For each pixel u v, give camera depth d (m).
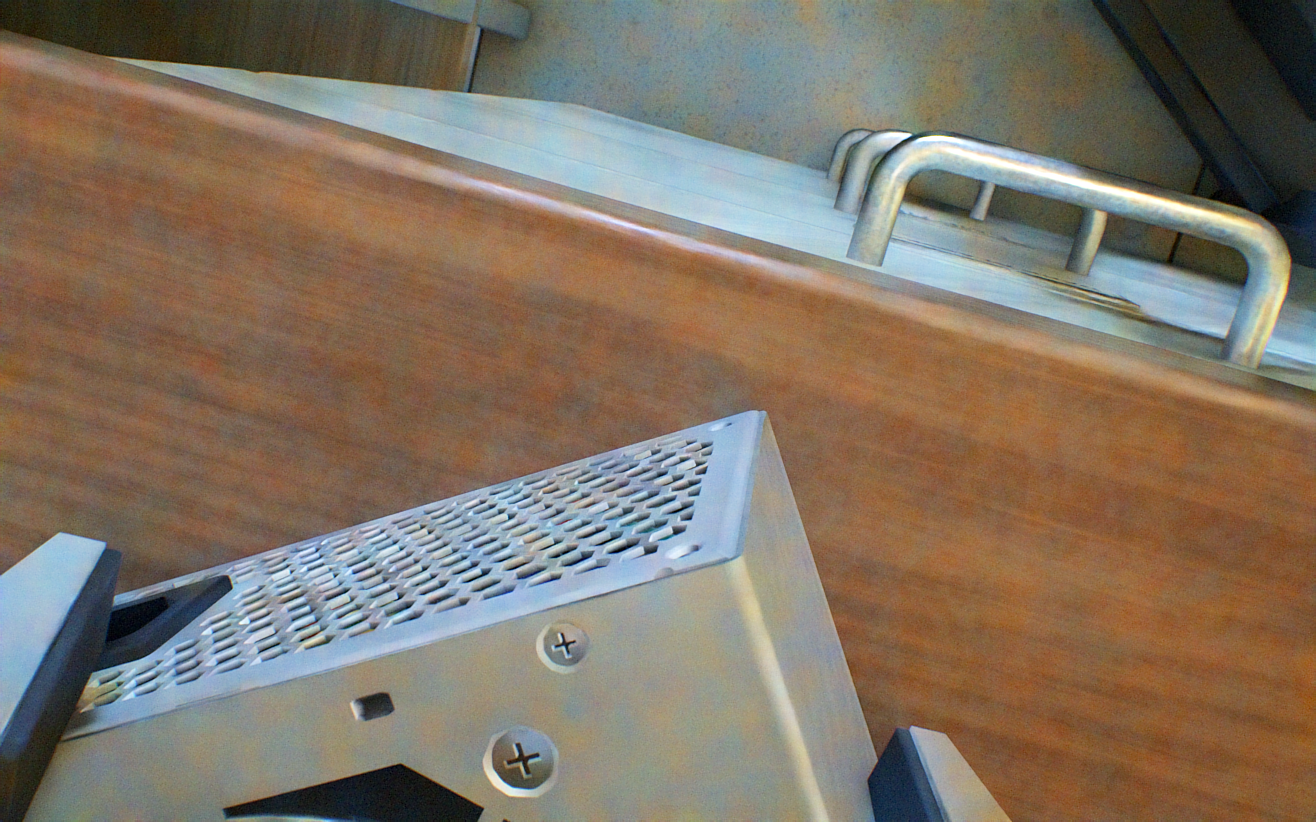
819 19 1.006
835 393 0.172
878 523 0.175
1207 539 0.170
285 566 0.174
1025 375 0.169
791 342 0.172
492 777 0.120
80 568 0.129
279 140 0.175
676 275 0.172
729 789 0.117
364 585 0.148
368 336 0.179
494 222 0.174
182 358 0.184
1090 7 0.979
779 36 1.013
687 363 0.174
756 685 0.115
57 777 0.127
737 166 0.650
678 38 1.023
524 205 0.173
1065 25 0.984
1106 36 0.982
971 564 0.175
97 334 0.185
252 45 0.890
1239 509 0.169
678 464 0.155
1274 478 0.167
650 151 0.569
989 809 0.147
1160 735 0.177
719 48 1.021
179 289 0.182
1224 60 0.836
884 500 0.175
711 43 1.021
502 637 0.117
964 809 0.145
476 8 0.872
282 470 0.186
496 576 0.132
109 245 0.182
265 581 0.167
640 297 0.173
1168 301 0.475
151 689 0.135
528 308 0.176
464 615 0.122
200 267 0.181
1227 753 0.176
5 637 0.117
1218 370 0.177
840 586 0.178
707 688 0.116
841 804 0.129
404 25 0.873
